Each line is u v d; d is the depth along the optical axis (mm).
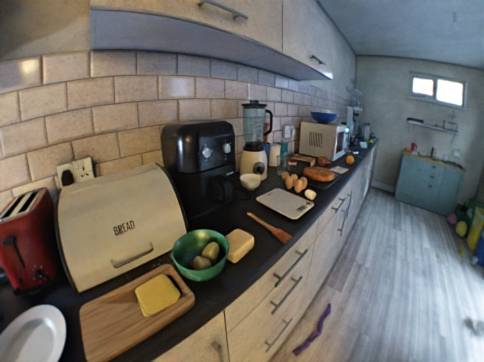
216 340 422
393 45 2113
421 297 1029
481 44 898
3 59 238
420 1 935
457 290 908
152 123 741
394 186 3034
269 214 713
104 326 250
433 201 2196
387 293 1193
